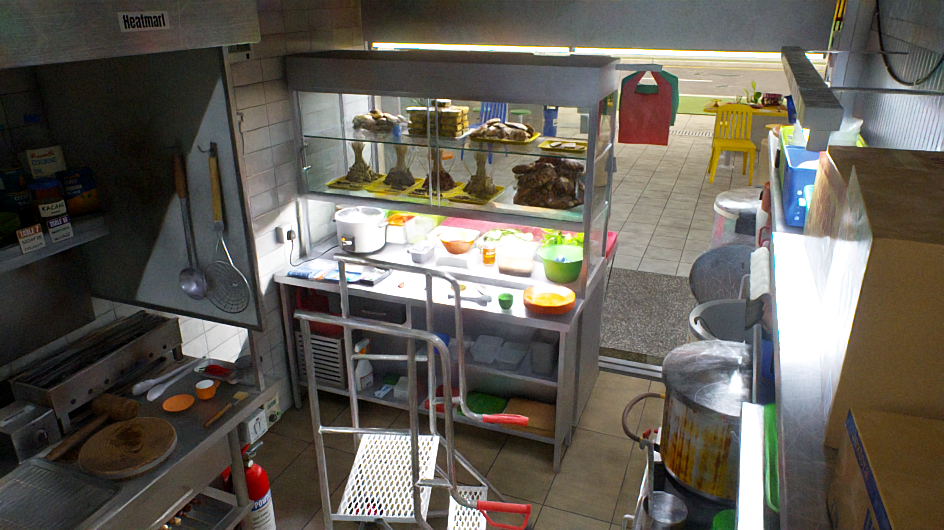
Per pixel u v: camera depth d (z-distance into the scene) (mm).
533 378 2993
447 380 1920
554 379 2980
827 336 700
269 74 3079
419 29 3559
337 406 3610
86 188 2053
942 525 387
